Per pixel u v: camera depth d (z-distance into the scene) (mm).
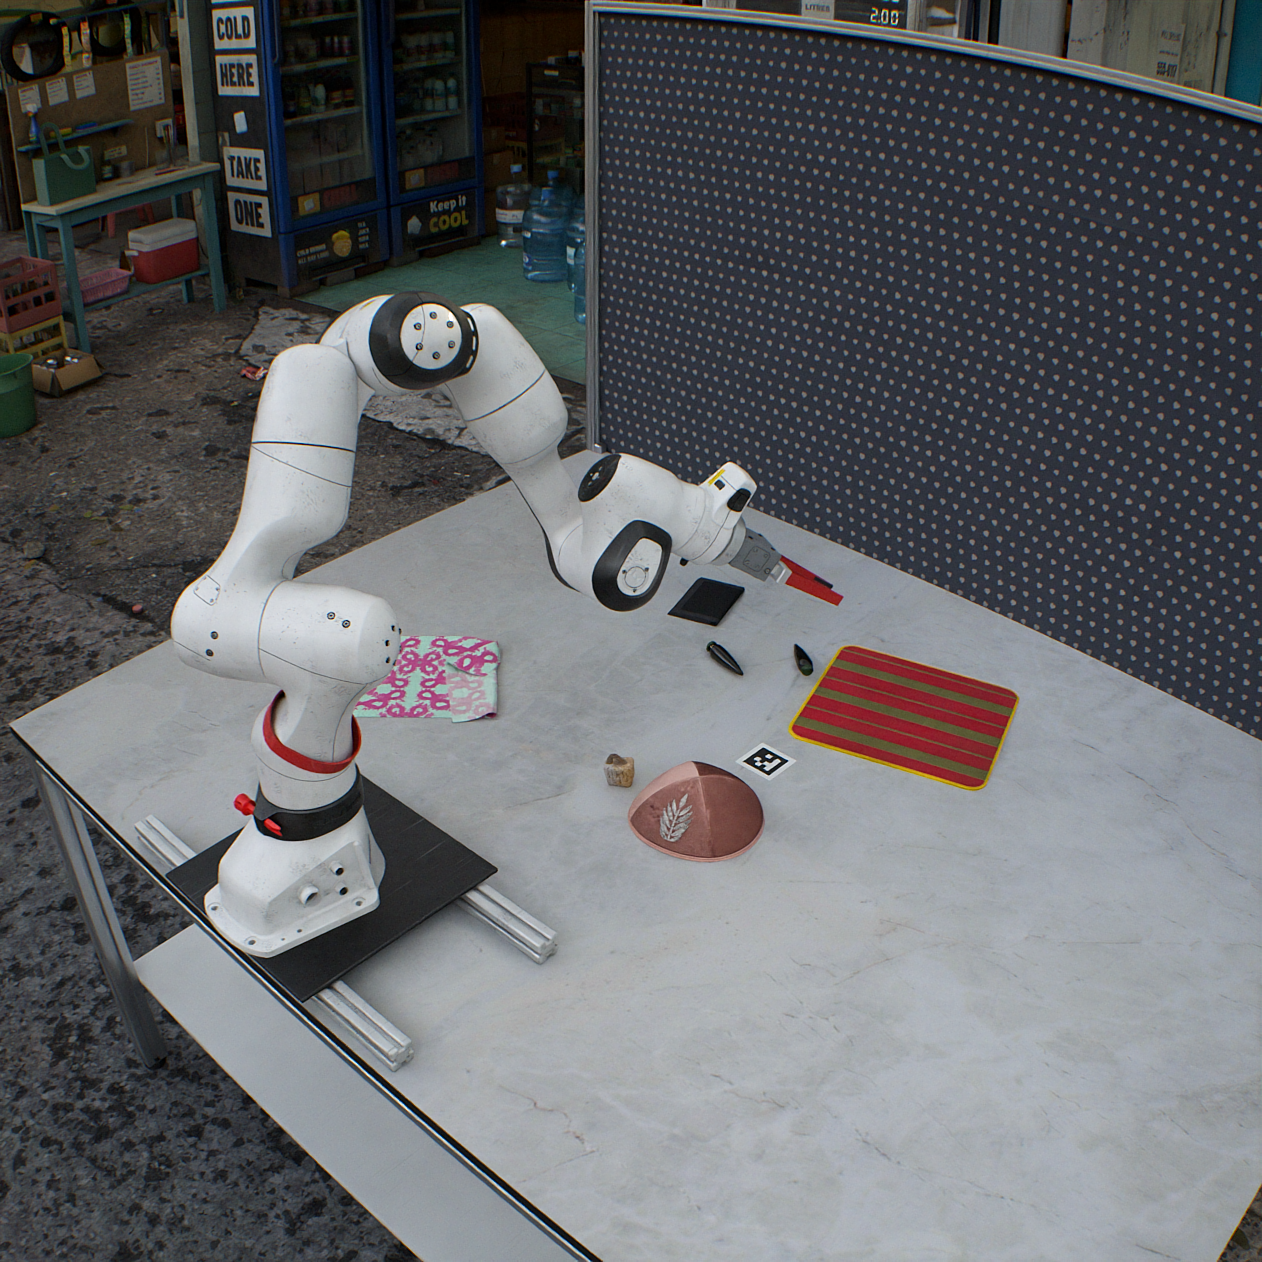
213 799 1661
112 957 2105
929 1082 1321
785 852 1594
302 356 1184
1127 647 1902
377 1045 1317
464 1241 1802
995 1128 1274
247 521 1218
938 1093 1310
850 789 1690
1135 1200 1199
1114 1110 1287
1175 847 1611
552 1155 1250
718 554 1515
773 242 1964
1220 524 1679
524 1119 1283
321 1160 1902
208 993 2156
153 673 1894
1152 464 1710
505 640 1957
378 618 1236
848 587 2098
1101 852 1601
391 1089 1320
